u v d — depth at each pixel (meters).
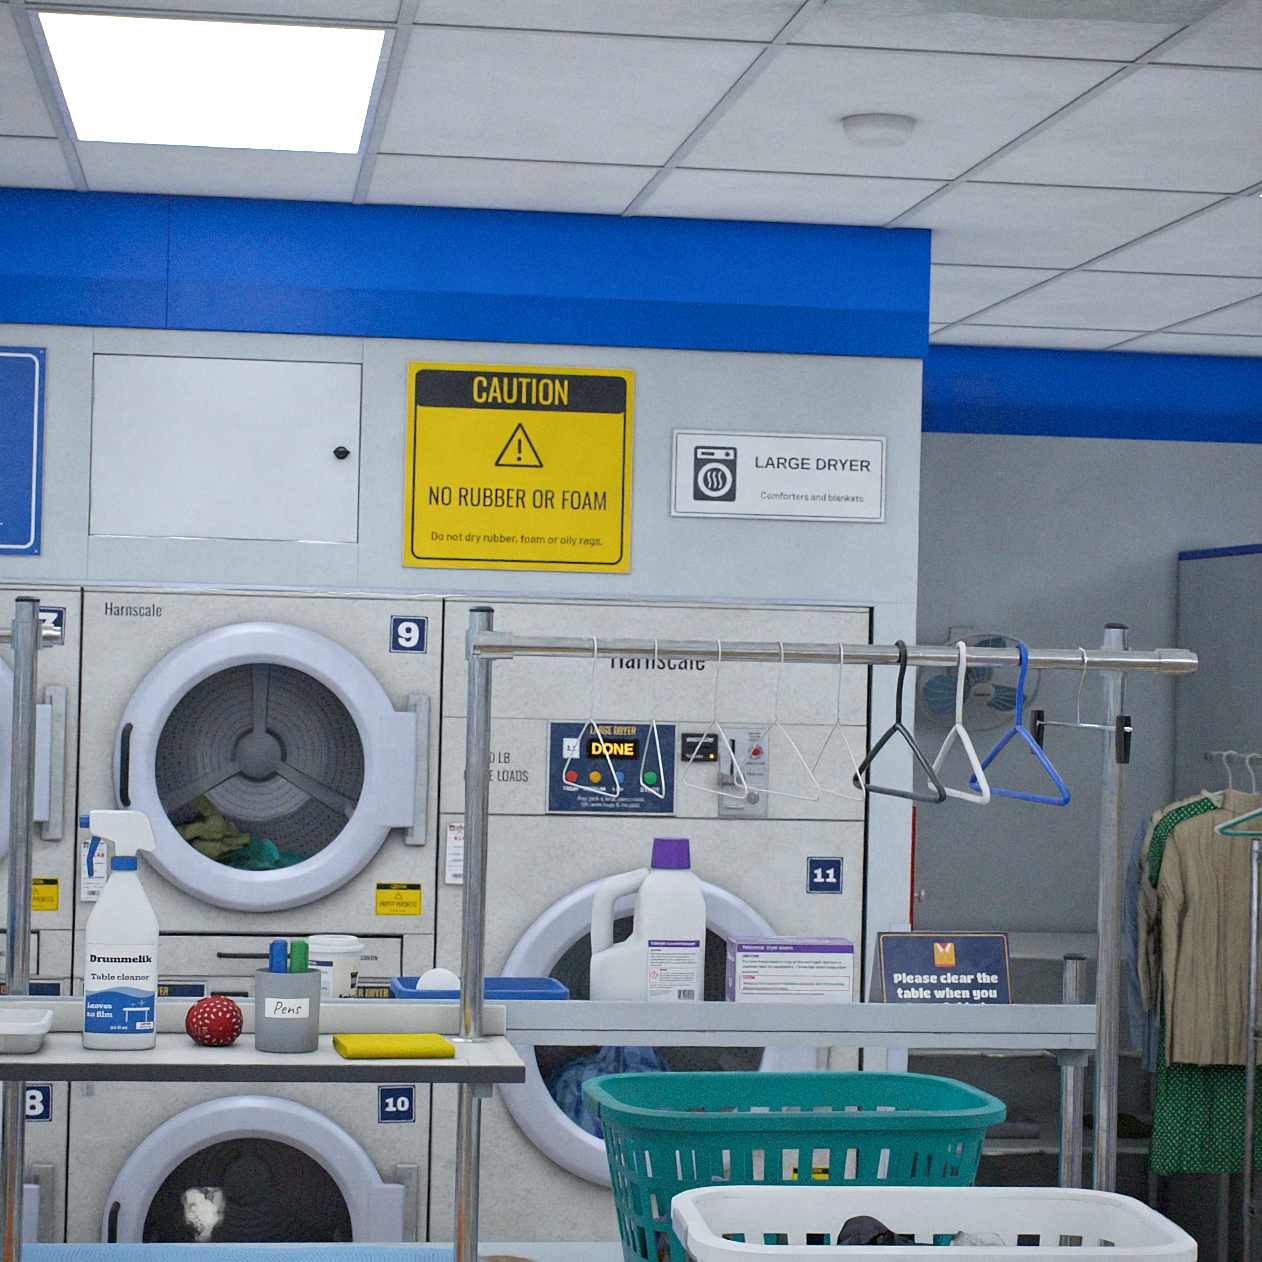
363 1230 6.452
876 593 6.661
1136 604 9.121
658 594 6.593
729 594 6.615
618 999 4.046
